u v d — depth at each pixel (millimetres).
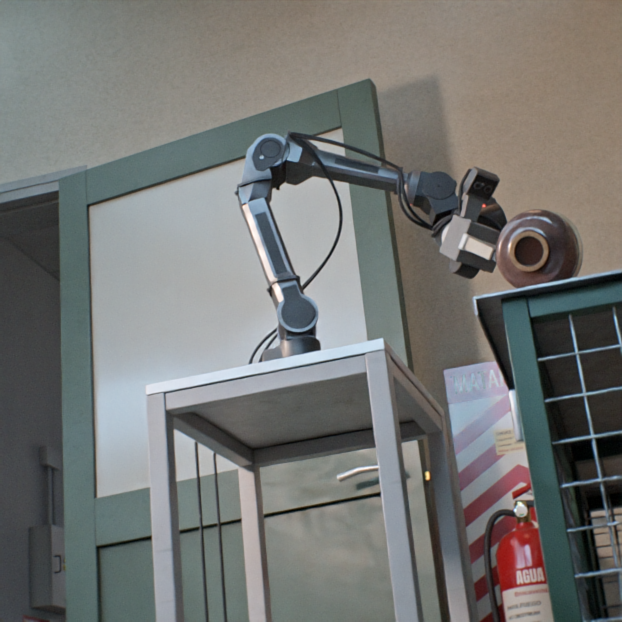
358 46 3297
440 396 2889
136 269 3134
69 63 3546
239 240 3028
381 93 3225
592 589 1986
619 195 2944
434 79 3197
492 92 3137
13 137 3506
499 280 2951
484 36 3202
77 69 3530
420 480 2614
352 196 2914
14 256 6417
